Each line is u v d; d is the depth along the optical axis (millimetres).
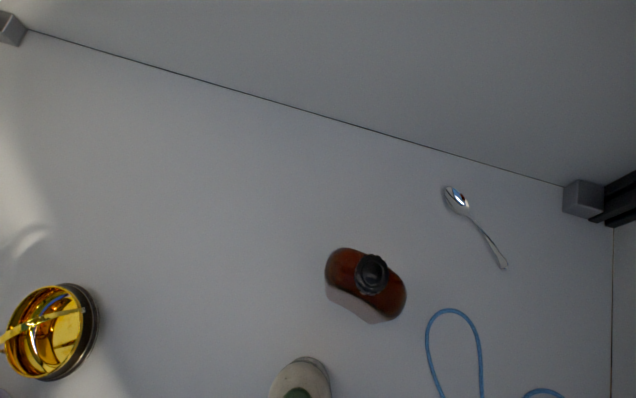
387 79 486
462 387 495
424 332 516
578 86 397
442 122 529
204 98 631
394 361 505
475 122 506
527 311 522
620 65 360
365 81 504
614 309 517
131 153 603
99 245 559
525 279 535
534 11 339
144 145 607
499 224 559
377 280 328
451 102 485
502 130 502
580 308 522
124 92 637
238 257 551
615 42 341
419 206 570
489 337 513
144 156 601
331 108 590
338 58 481
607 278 533
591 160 498
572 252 545
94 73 649
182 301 533
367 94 528
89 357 512
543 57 379
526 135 495
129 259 552
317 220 566
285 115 619
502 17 354
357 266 333
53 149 607
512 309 523
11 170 597
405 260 546
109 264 550
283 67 535
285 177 587
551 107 436
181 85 639
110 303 533
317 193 578
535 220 560
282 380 366
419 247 551
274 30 472
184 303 532
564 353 505
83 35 635
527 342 510
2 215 575
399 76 474
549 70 391
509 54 389
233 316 526
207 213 571
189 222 567
